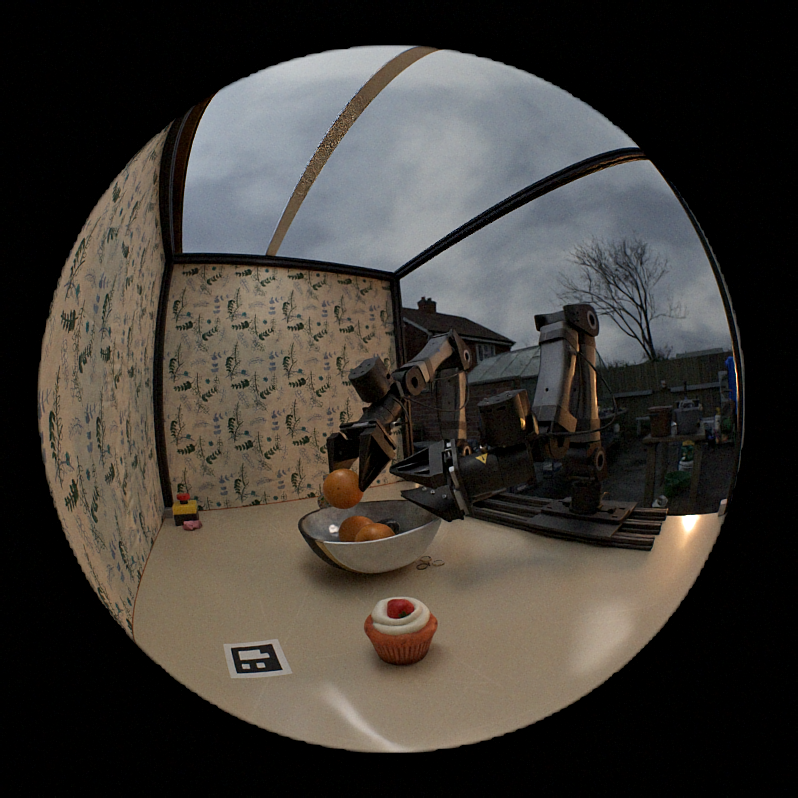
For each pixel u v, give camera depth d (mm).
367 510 632
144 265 508
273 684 190
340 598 387
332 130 448
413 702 177
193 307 832
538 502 690
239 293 915
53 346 140
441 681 206
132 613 215
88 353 261
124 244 331
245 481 888
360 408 1118
